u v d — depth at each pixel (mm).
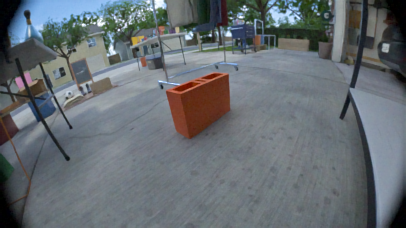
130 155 661
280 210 350
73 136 894
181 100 617
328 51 2801
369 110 354
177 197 447
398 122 248
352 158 424
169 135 783
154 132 827
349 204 279
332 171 410
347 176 367
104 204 413
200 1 1229
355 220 228
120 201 431
